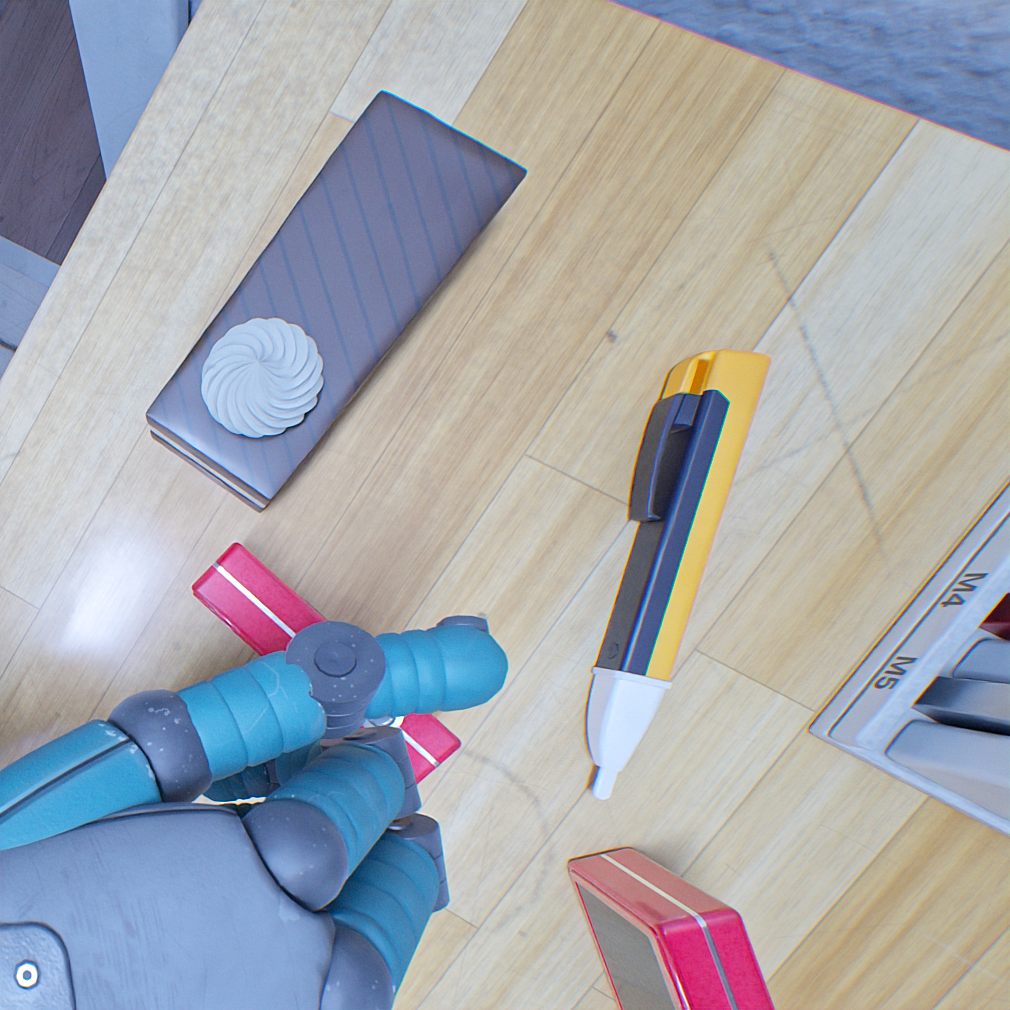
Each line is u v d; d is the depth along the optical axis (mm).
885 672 225
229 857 89
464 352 257
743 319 237
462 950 269
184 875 88
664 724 250
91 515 291
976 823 231
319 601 273
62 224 1130
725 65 234
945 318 225
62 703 299
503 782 263
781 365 236
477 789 265
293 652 110
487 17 249
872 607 234
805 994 245
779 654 241
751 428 239
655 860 253
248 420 222
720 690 245
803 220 232
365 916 98
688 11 251
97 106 474
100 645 294
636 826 254
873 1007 241
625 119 241
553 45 245
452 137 217
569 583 254
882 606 233
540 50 246
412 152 220
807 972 245
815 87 229
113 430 287
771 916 246
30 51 1124
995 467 225
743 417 226
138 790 101
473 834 266
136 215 280
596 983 260
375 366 227
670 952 207
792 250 233
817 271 232
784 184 233
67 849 93
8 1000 84
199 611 284
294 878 89
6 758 306
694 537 230
